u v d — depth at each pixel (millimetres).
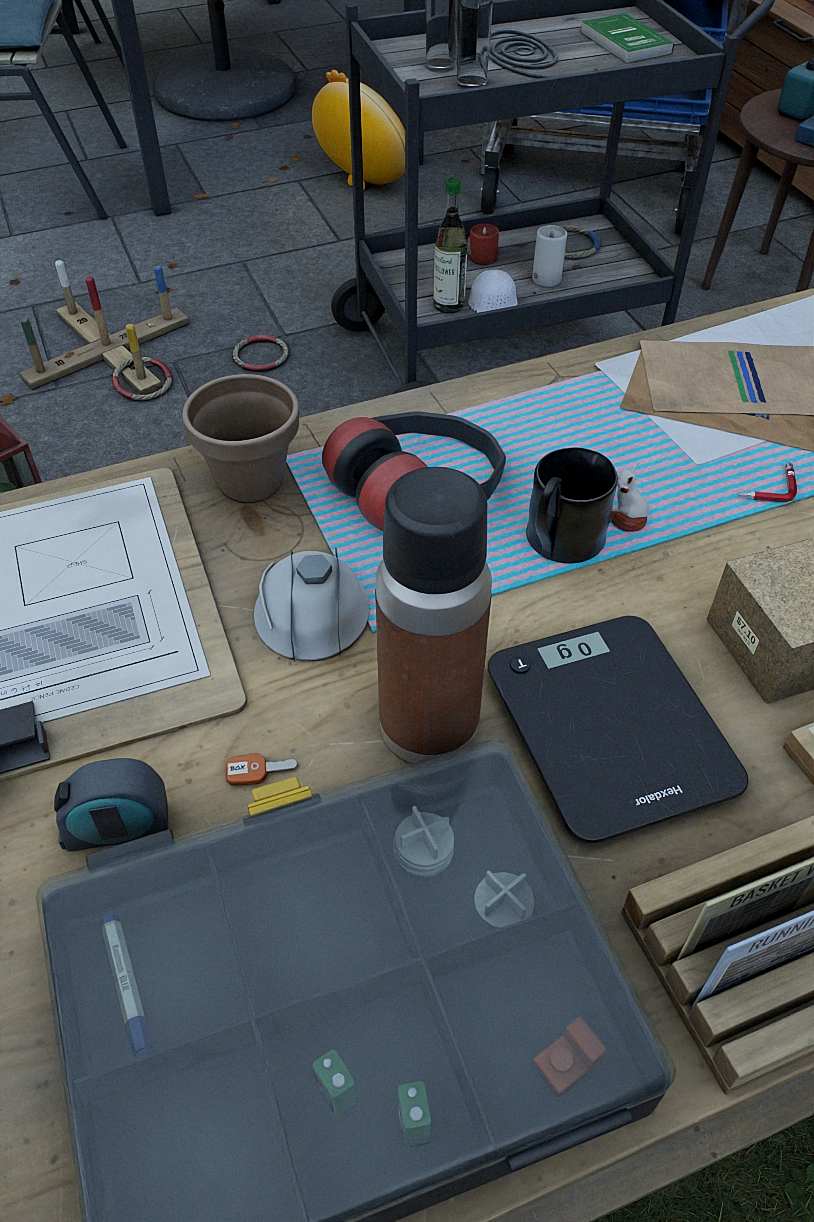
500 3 2195
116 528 1029
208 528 1039
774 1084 691
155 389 2559
